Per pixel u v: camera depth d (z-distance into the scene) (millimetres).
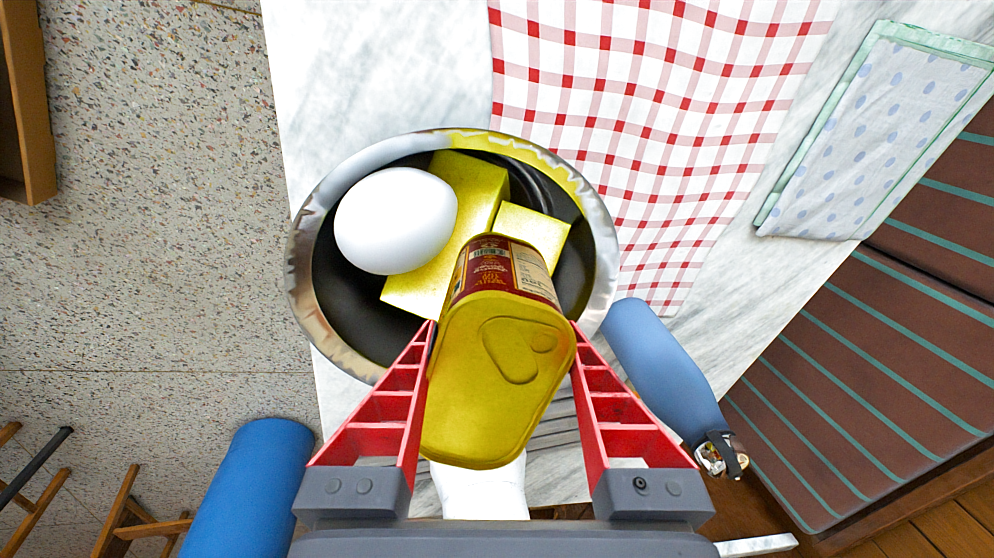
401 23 260
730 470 284
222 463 1463
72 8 744
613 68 299
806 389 891
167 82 842
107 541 1459
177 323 1240
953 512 708
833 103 343
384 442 130
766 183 394
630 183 366
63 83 813
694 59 305
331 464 121
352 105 286
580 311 304
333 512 104
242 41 819
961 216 656
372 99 286
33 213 963
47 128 844
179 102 868
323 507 102
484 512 433
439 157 254
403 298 255
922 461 702
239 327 1291
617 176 359
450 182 253
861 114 352
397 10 255
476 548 90
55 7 740
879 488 763
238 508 1292
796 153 373
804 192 397
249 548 1225
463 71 284
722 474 304
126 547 1787
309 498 104
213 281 1166
